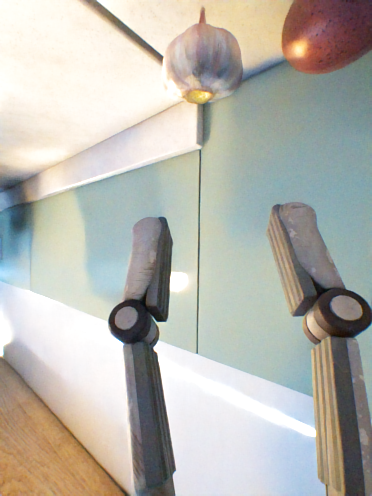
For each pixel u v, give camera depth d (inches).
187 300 12.83
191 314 12.68
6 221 33.84
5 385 30.19
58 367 24.30
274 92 9.56
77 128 14.91
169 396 14.16
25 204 28.56
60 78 10.45
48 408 26.41
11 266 32.98
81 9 7.39
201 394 12.62
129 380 2.39
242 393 11.08
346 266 8.21
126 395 2.41
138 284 2.96
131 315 2.72
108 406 18.49
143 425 2.16
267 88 9.74
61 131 15.31
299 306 2.74
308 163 8.86
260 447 10.59
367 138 7.74
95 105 12.44
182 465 13.67
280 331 9.72
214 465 12.23
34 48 8.87
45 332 26.22
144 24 7.87
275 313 9.83
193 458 13.12
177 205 13.06
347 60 6.32
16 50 8.97
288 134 9.27
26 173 24.40
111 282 17.36
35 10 7.42
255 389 10.66
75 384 21.98
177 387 13.72
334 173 8.34
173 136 12.42
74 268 20.98
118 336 2.63
